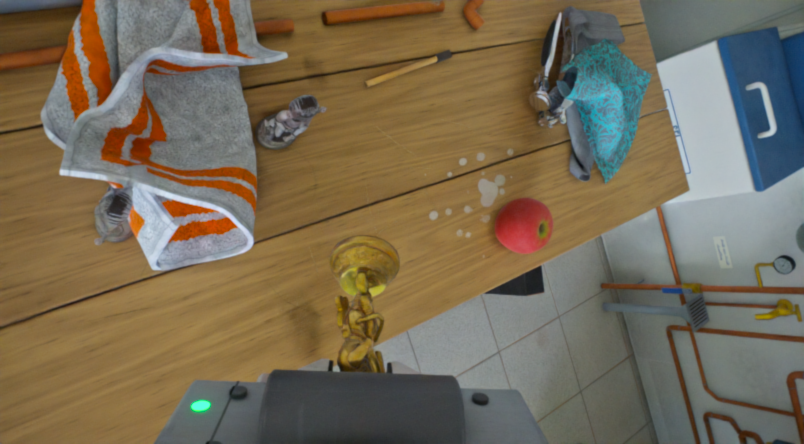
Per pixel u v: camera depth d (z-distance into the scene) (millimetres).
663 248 1829
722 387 1802
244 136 493
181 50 403
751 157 1017
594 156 745
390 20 599
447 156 625
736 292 1574
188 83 464
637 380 2090
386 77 582
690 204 1693
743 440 1706
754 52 1044
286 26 519
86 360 419
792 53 1108
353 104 566
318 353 523
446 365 1625
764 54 1066
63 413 408
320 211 536
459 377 1646
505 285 1471
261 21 519
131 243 444
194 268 469
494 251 651
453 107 636
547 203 705
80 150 375
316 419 144
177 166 438
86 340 420
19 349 396
